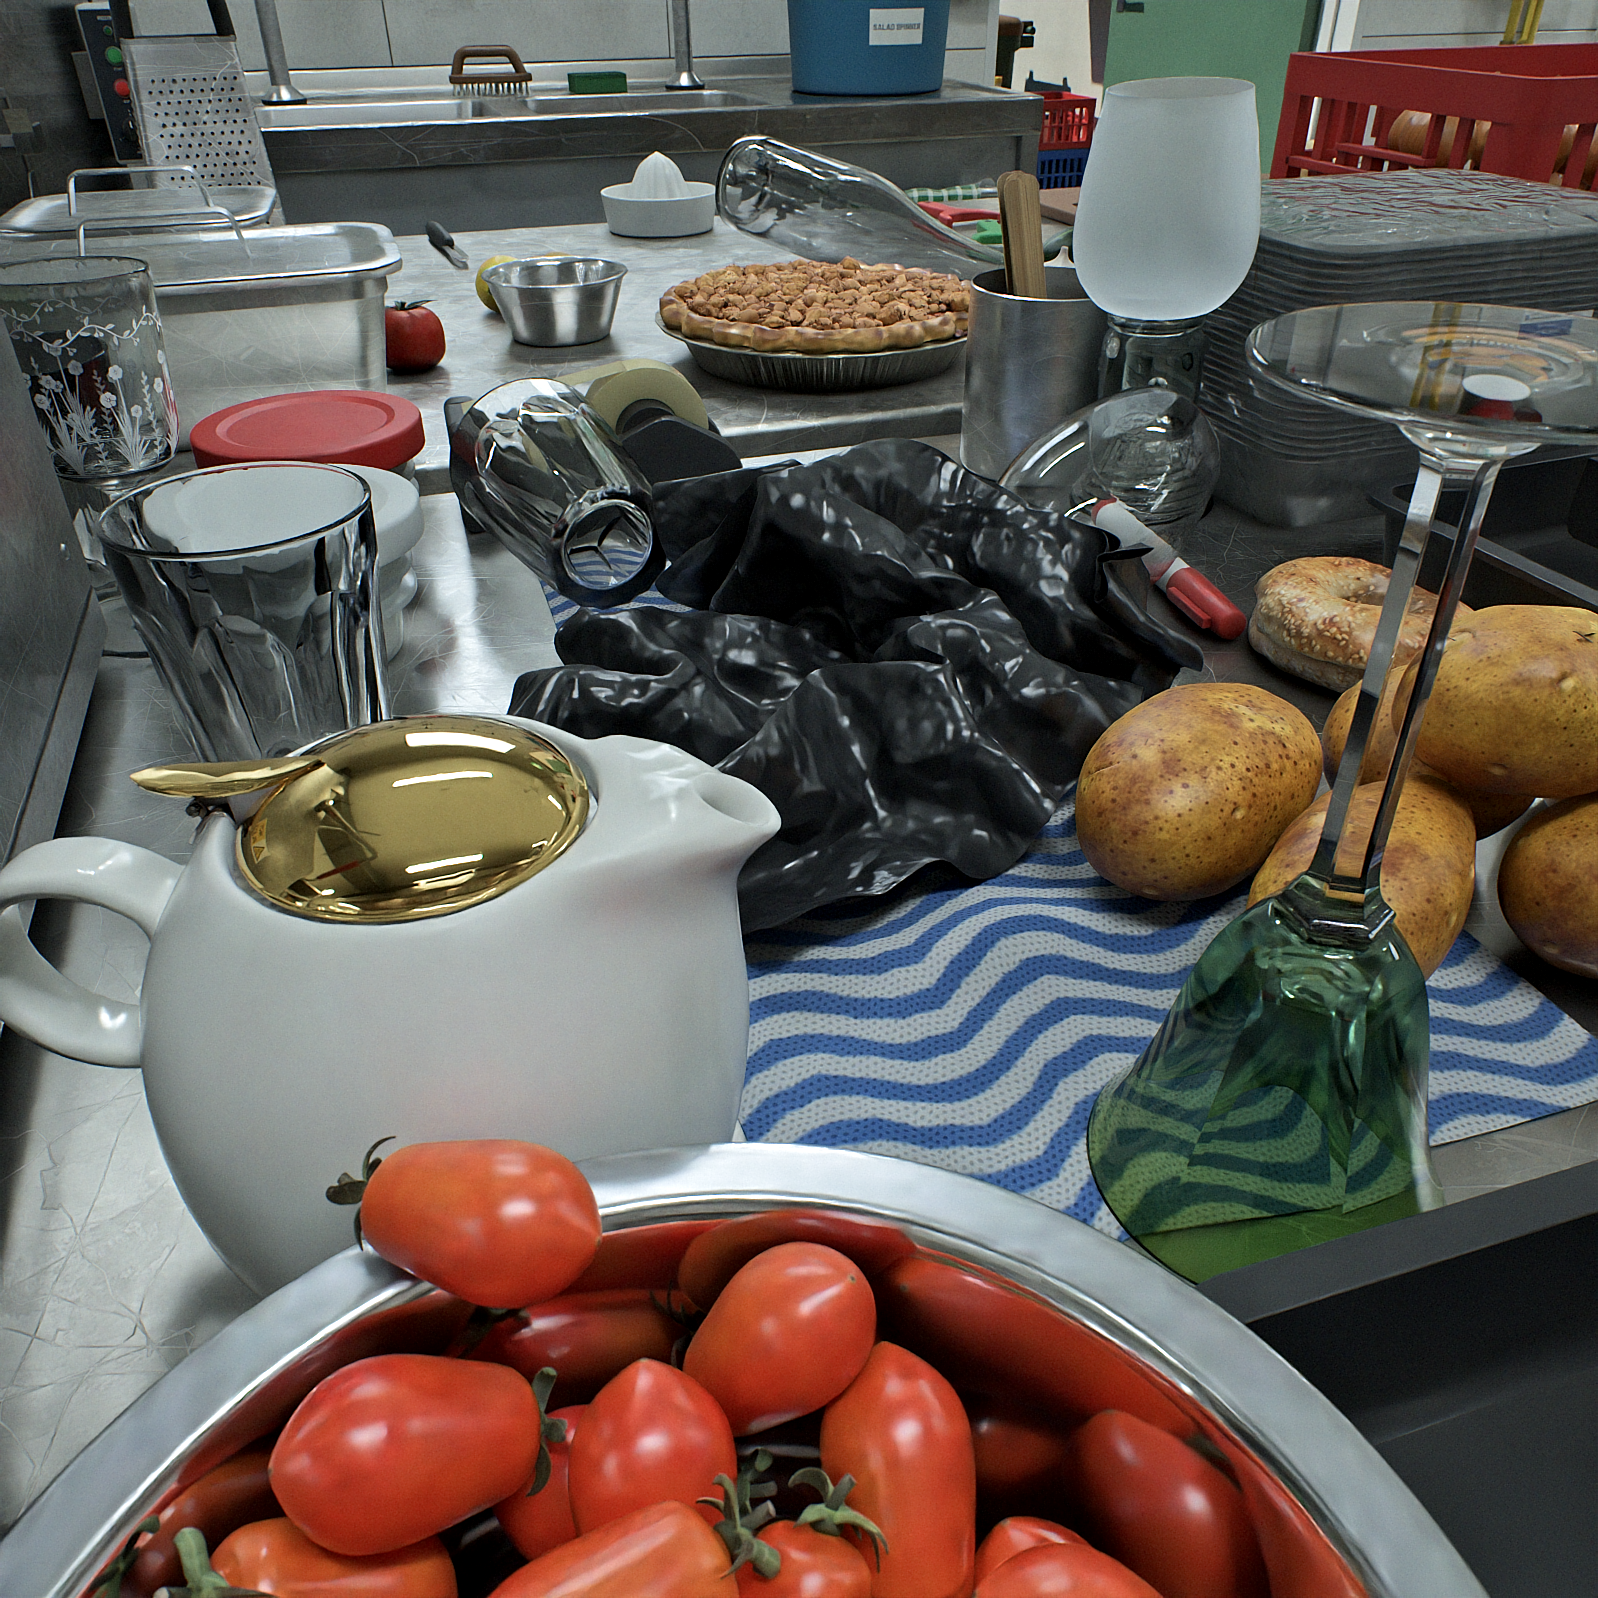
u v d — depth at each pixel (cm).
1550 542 63.7
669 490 55.7
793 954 38.2
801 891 39.6
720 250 127.9
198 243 80.9
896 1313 22.2
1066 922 38.7
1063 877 41.3
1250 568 62.0
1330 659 49.8
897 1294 22.0
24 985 28.3
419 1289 20.8
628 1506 18.4
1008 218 69.7
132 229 84.8
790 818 40.3
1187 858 36.6
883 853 40.4
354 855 22.9
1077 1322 20.5
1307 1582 17.8
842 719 44.2
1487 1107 33.2
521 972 22.8
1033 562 49.3
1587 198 64.7
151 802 45.6
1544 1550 23.8
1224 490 69.5
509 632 56.8
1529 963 37.9
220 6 107.0
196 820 44.6
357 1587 18.2
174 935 24.0
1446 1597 16.7
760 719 48.4
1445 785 36.5
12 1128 33.0
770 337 83.3
